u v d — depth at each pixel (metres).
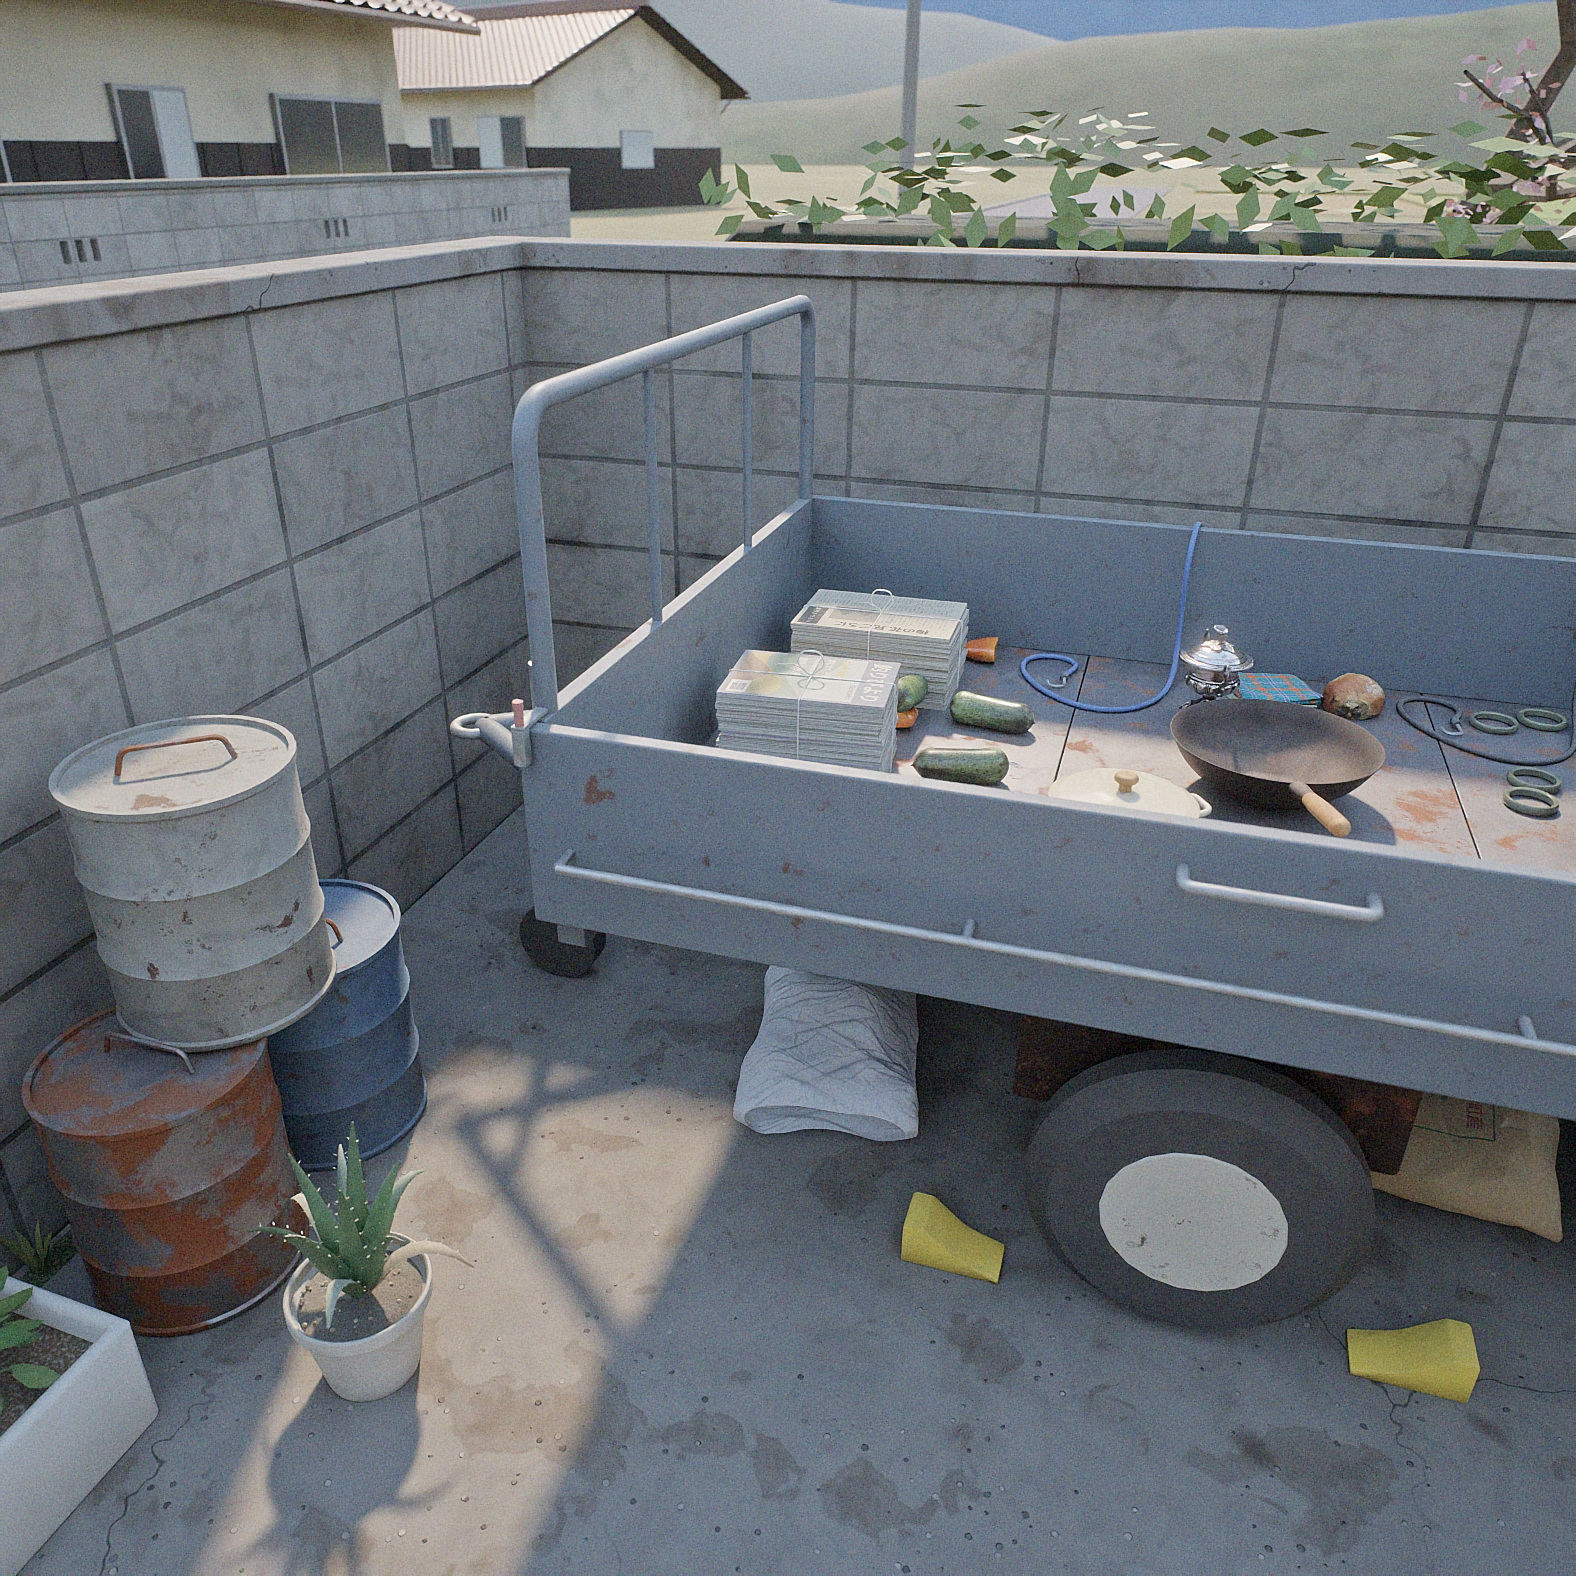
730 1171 1.949
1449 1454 1.529
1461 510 2.307
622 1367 1.635
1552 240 2.549
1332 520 2.384
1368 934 1.242
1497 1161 1.828
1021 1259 1.796
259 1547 1.423
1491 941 1.205
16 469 1.584
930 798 1.329
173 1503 1.469
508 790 2.961
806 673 1.907
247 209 8.226
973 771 1.880
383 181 9.516
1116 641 2.363
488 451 2.655
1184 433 2.399
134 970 1.596
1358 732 1.879
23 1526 1.390
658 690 1.806
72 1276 1.764
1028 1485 1.492
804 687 1.851
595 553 2.914
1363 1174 1.504
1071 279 2.330
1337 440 2.321
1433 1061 1.279
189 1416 1.570
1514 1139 1.846
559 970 2.400
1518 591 2.110
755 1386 1.610
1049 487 2.523
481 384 2.591
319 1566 1.405
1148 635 2.339
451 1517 1.455
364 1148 1.958
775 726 1.849
